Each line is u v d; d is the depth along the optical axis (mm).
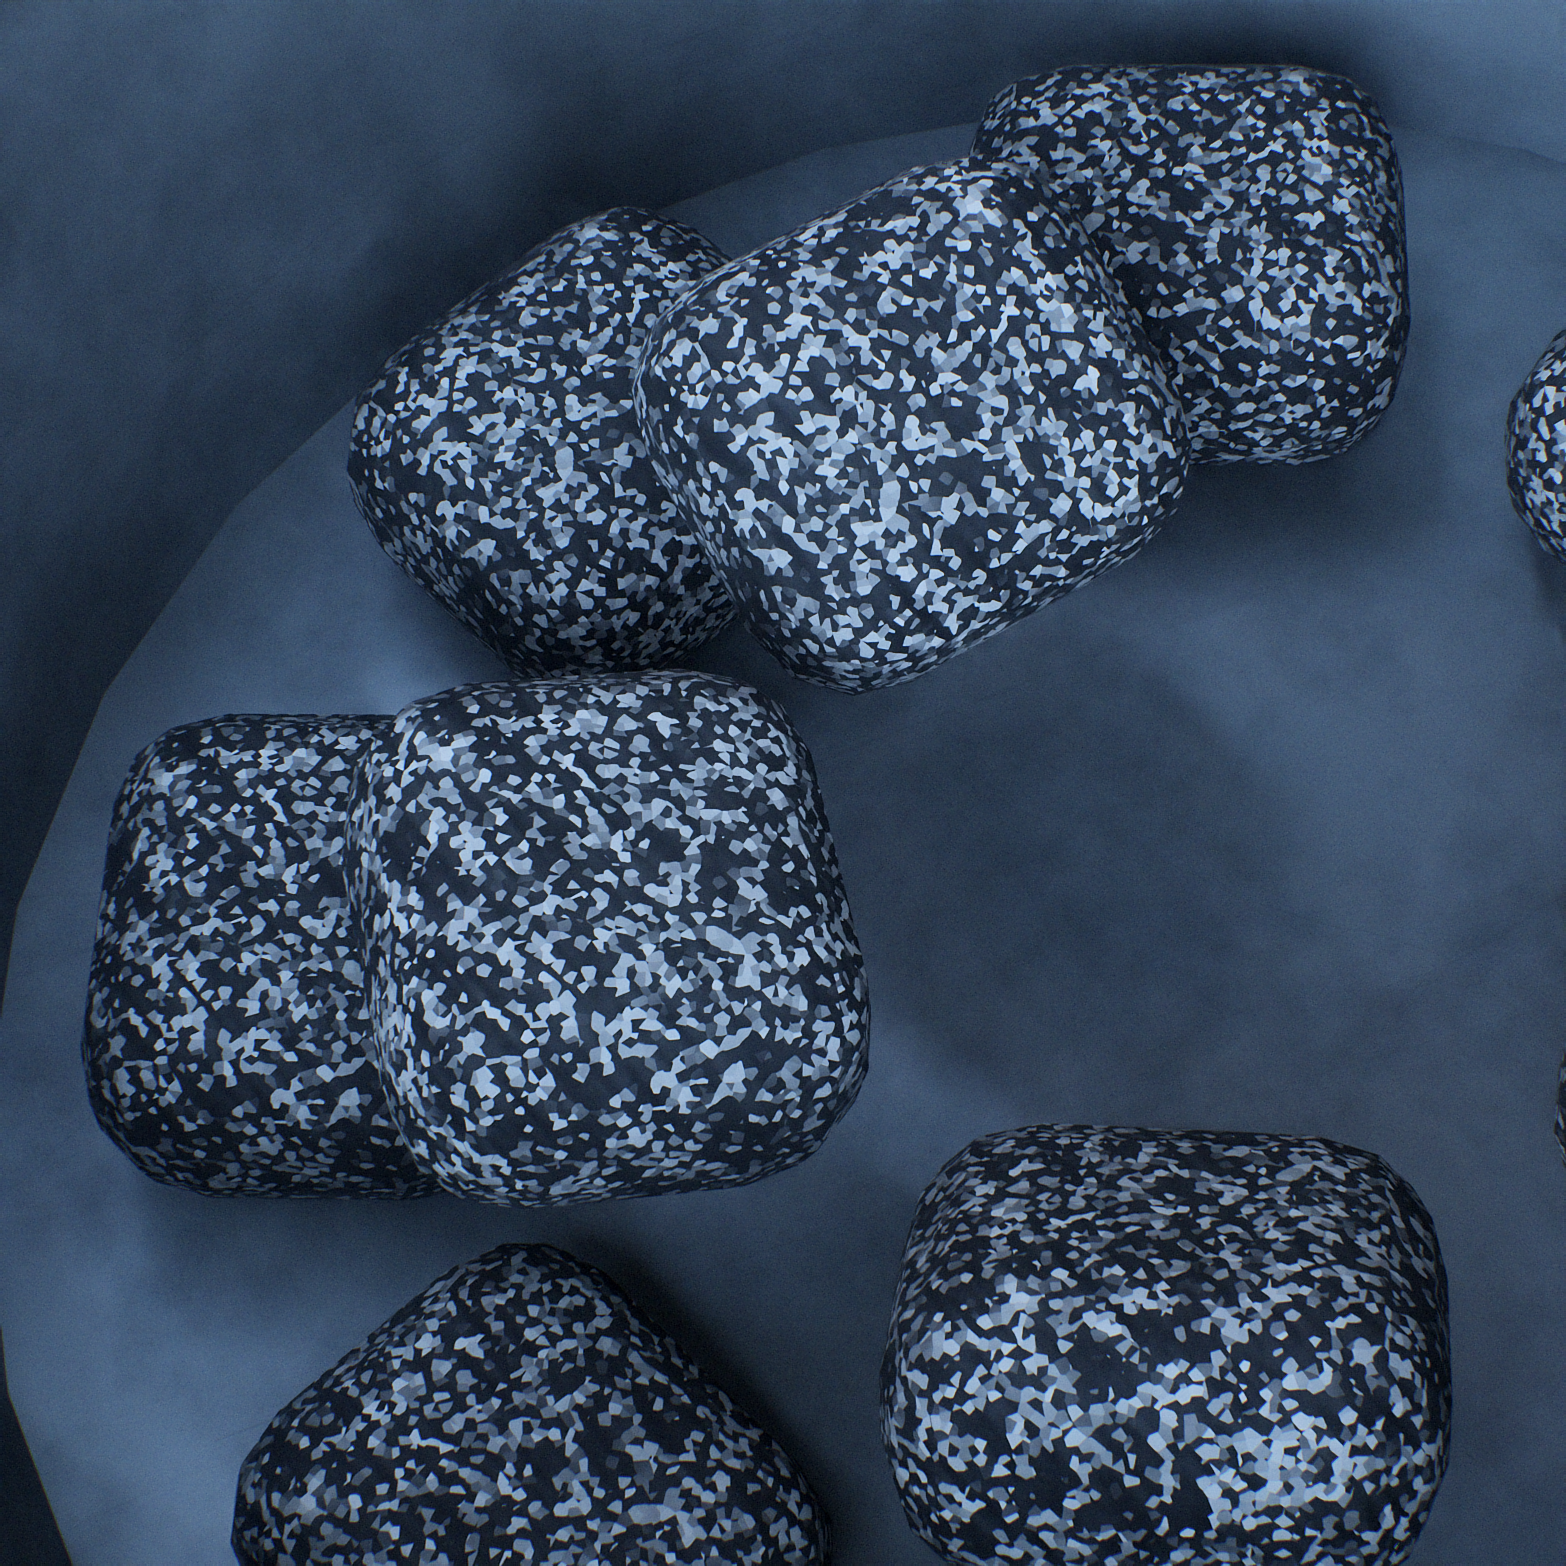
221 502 461
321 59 442
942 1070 424
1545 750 441
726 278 400
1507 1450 401
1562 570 453
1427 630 450
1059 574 403
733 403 395
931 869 436
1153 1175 362
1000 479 397
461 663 452
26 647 435
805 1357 409
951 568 397
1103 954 431
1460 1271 411
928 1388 347
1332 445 450
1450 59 476
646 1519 368
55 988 433
